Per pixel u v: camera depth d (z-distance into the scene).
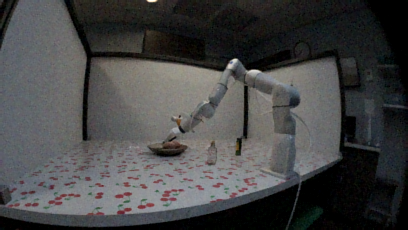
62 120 0.830
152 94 1.563
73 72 0.959
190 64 1.641
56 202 0.285
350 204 0.693
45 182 0.377
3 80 0.264
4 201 0.206
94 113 1.422
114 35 2.009
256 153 0.928
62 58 0.710
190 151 0.985
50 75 0.597
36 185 0.345
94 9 1.547
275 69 1.387
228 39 2.429
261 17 1.554
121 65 1.440
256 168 0.600
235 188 0.413
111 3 1.488
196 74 1.673
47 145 0.621
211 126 1.793
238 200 0.367
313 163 0.613
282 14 1.321
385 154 0.467
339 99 0.735
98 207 0.298
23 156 0.406
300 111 1.155
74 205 0.289
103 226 0.276
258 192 0.388
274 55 1.937
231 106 1.848
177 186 0.438
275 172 0.496
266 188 0.398
